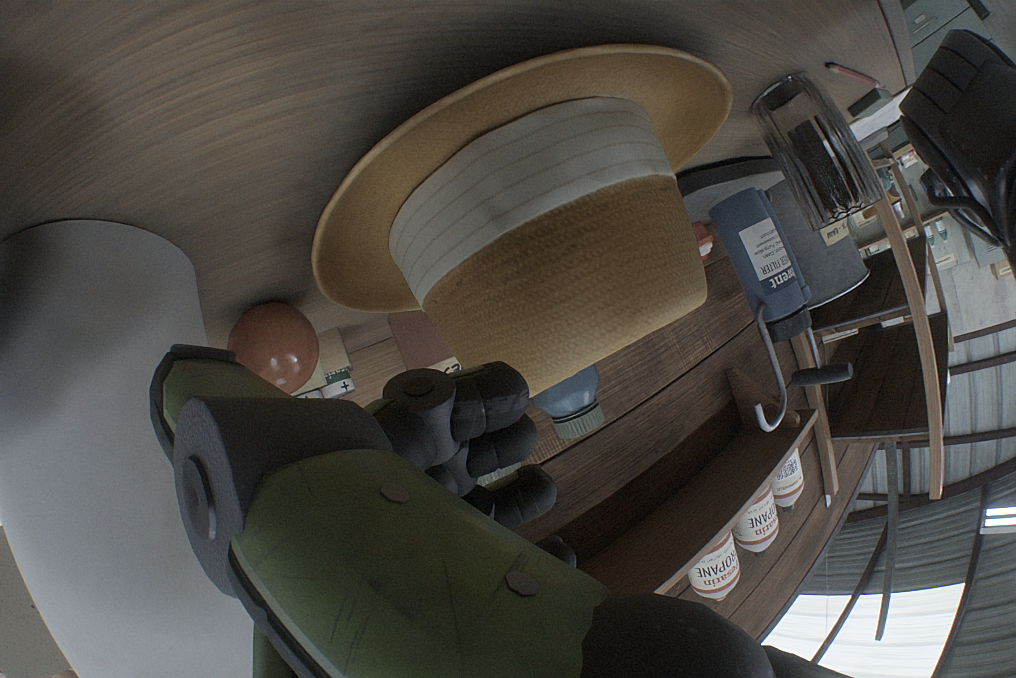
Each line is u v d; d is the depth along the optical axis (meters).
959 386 1.357
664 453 0.621
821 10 0.090
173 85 0.050
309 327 0.198
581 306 0.130
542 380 0.147
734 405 0.707
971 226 0.084
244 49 0.055
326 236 0.139
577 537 0.535
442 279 0.157
